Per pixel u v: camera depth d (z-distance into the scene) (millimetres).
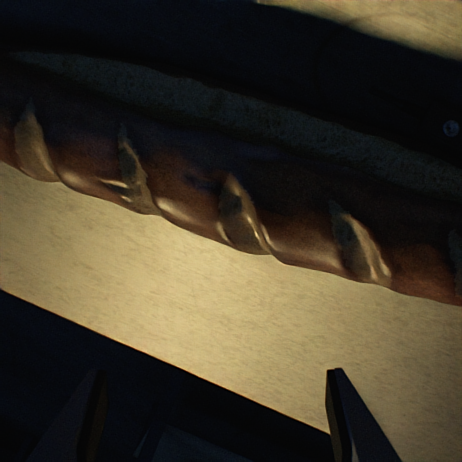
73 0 345
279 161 328
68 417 182
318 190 329
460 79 310
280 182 331
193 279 510
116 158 347
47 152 359
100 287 564
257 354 567
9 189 496
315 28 313
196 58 349
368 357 515
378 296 453
